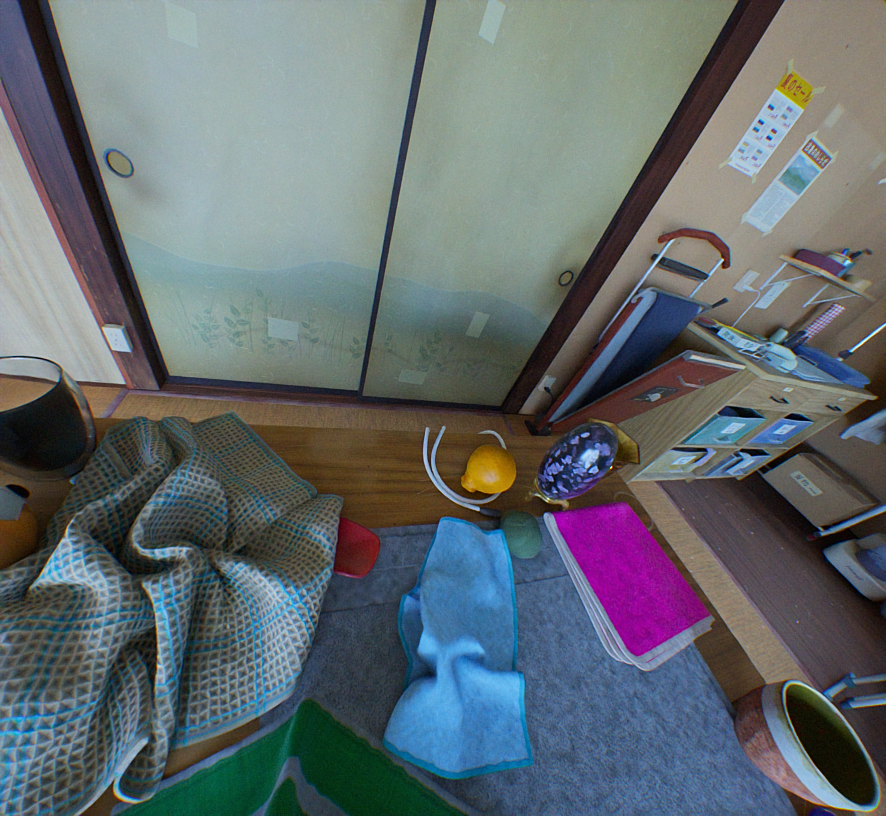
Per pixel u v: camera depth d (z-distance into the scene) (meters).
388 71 0.761
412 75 0.774
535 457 0.530
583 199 1.040
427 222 1.001
